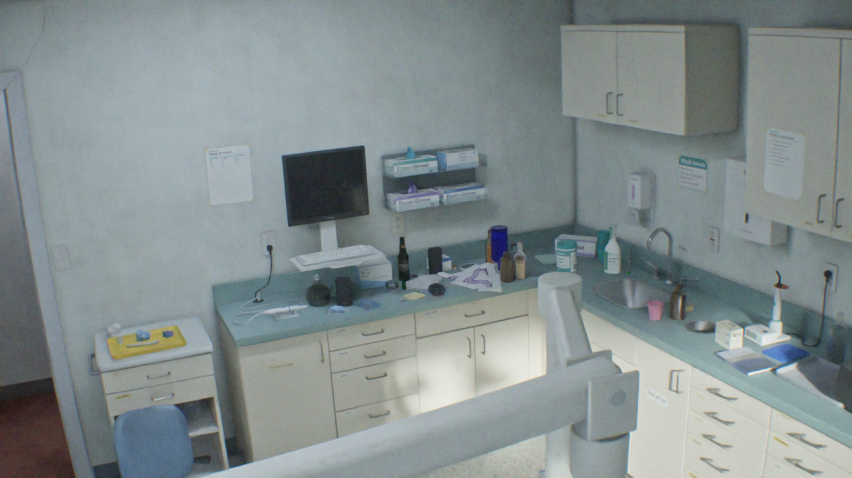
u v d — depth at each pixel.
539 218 4.660
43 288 3.622
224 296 3.992
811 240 3.138
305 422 3.781
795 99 2.729
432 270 4.276
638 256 4.225
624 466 0.934
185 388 3.542
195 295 3.950
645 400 3.452
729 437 2.969
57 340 3.699
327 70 3.968
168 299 3.899
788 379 2.787
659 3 3.768
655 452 3.429
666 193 3.965
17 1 3.313
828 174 2.645
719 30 3.280
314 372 3.742
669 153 3.896
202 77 3.731
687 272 3.875
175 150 3.756
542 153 4.571
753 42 2.867
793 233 3.225
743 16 3.283
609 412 0.900
